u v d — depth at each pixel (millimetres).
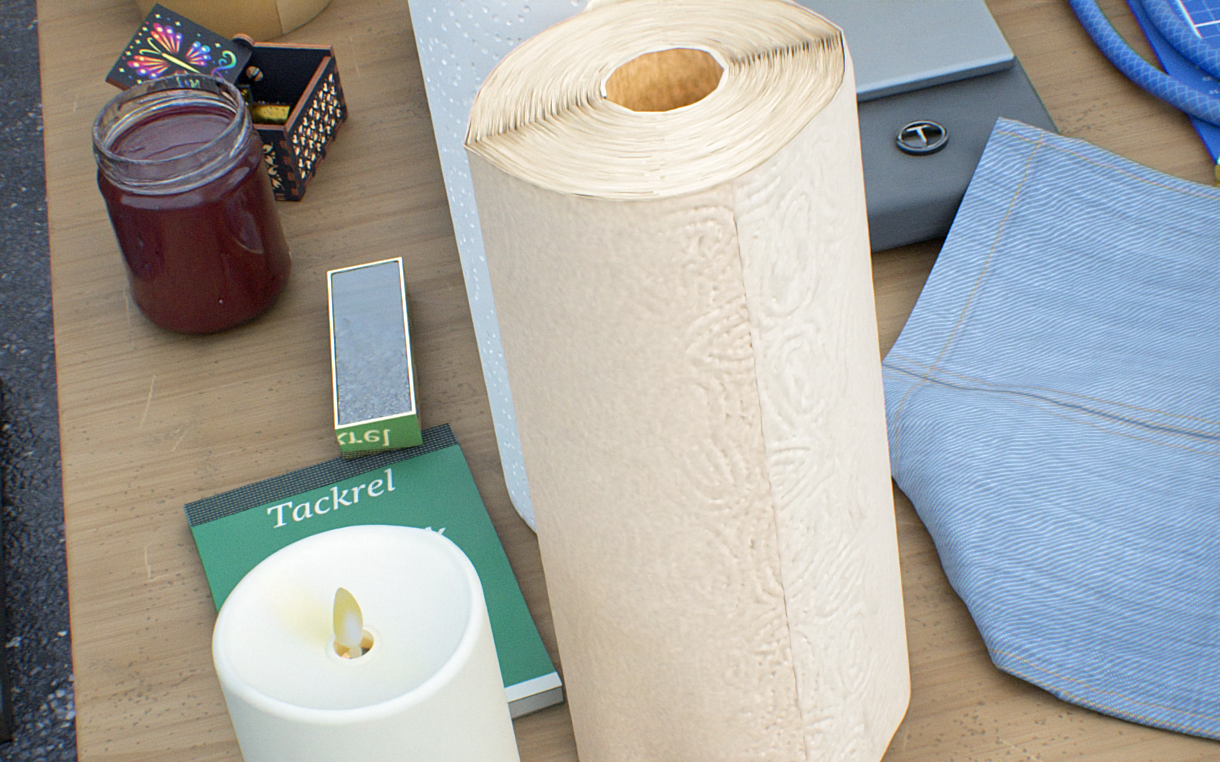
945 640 958
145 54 1209
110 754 969
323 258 1172
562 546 857
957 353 1062
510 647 970
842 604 862
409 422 1048
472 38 872
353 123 1245
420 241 1172
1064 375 1047
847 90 778
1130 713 917
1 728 2162
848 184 789
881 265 1119
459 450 1053
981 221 1096
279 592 845
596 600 859
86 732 979
